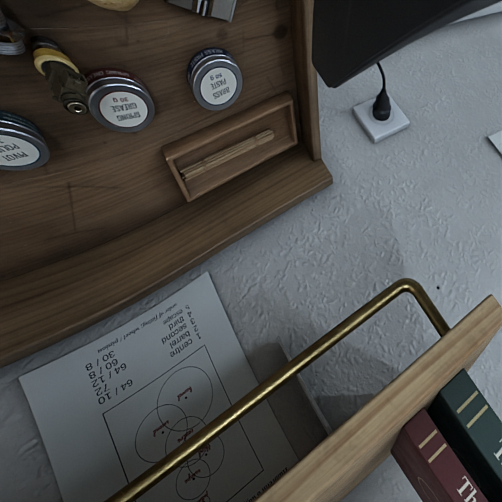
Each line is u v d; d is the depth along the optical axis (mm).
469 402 292
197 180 471
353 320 274
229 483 377
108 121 327
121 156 376
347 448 216
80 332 394
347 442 218
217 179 488
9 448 339
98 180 375
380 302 287
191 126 420
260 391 231
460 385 297
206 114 426
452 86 802
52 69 269
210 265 481
